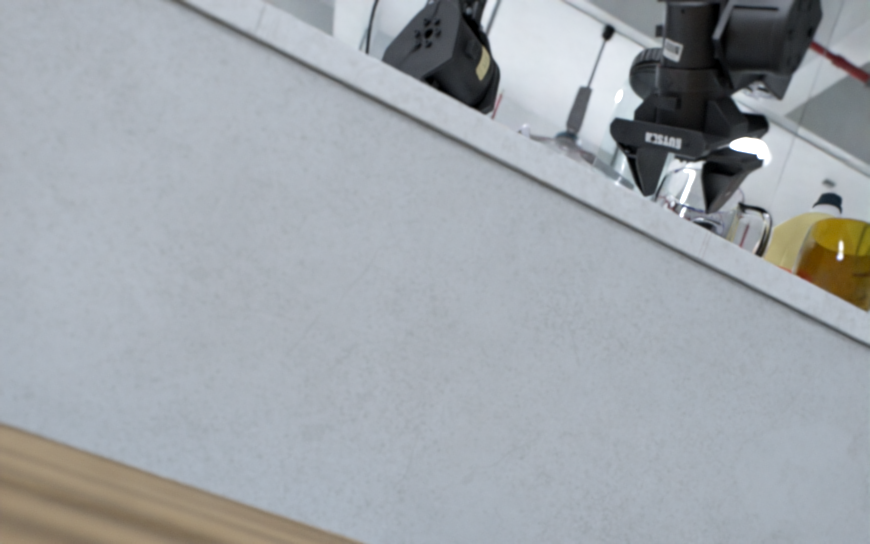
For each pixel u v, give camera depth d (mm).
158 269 481
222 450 498
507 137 531
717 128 615
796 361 608
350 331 515
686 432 586
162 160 478
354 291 514
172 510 298
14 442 320
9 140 455
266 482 506
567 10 5220
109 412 479
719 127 613
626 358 569
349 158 508
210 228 488
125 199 474
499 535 551
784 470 611
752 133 624
